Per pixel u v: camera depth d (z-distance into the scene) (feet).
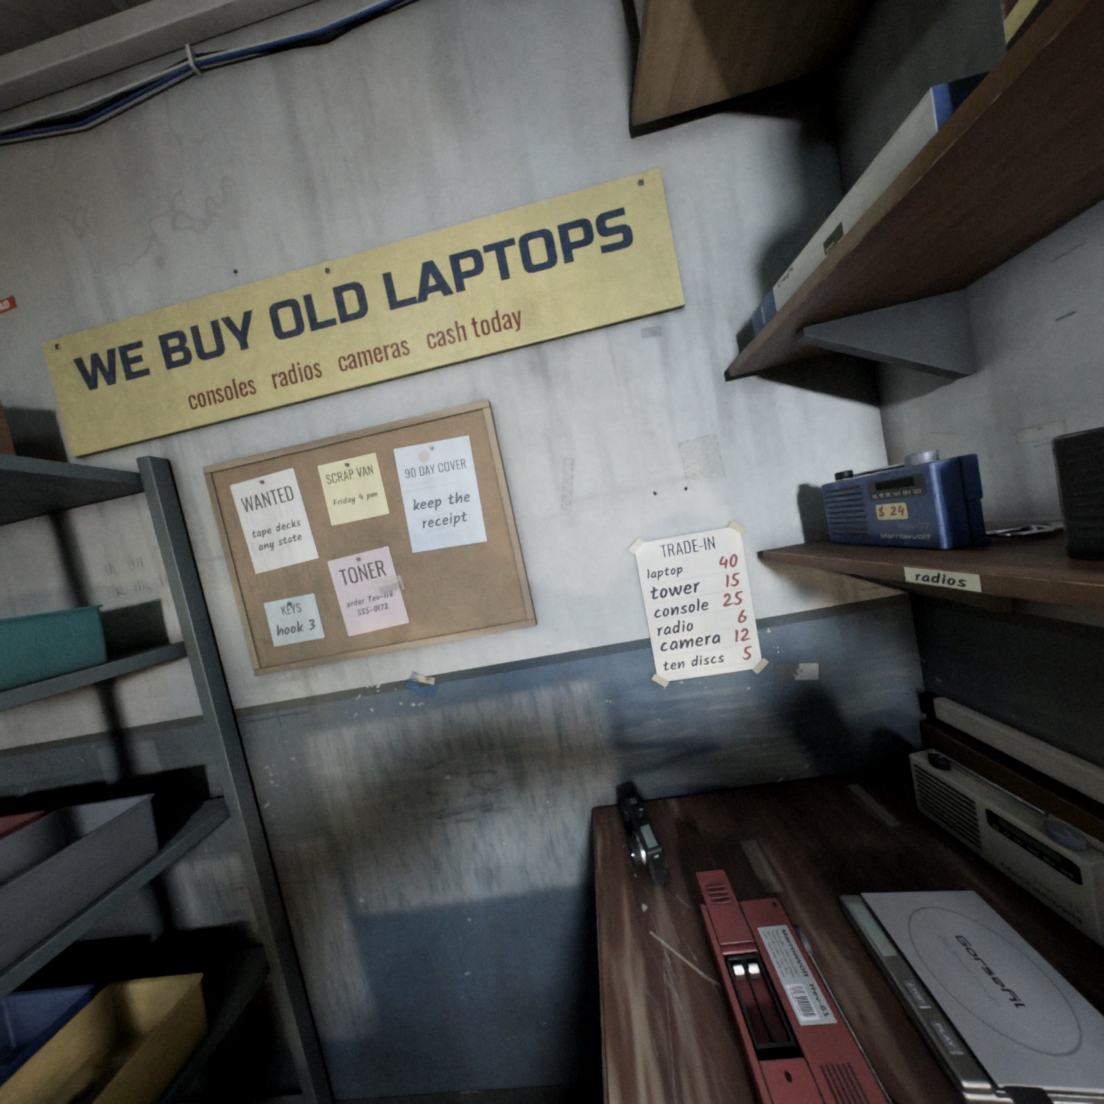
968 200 0.897
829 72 1.740
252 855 2.144
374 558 2.035
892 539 1.296
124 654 2.071
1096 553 0.762
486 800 2.133
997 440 1.370
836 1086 0.876
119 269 2.093
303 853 2.246
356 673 2.143
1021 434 1.295
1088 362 1.100
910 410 1.683
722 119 1.806
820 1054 0.930
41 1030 1.964
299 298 1.987
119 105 1.991
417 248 1.923
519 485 1.999
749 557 1.932
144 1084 1.615
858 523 1.450
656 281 1.844
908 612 1.889
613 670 2.026
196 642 2.080
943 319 1.372
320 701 2.172
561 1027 2.190
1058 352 1.160
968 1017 0.975
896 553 1.201
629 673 2.021
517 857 2.141
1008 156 0.786
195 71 1.960
